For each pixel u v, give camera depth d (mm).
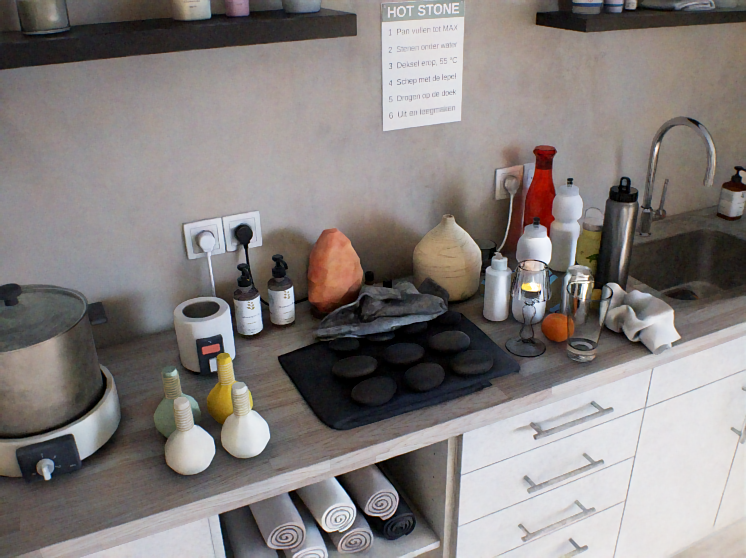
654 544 1829
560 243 1730
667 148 2003
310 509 1400
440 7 1524
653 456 1646
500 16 1600
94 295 1456
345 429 1216
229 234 1522
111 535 1025
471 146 1710
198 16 1210
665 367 1520
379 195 1655
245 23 1174
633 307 1483
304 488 1428
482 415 1265
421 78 1575
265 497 1123
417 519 1533
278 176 1527
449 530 1456
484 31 1598
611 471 1593
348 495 1508
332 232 1511
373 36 1490
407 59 1541
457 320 1500
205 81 1379
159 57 1323
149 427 1235
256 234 1550
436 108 1622
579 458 1517
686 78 1927
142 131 1365
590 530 1658
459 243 1586
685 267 2034
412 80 1567
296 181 1550
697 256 2038
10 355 1022
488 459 1384
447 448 1351
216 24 1155
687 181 2097
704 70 1944
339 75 1493
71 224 1378
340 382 1326
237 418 1137
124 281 1472
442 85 1604
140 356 1452
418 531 1501
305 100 1483
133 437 1210
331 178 1583
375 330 1430
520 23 1630
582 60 1749
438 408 1268
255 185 1512
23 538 1000
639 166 1983
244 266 1444
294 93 1467
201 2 1205
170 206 1450
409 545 1466
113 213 1405
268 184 1524
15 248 1349
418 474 1515
